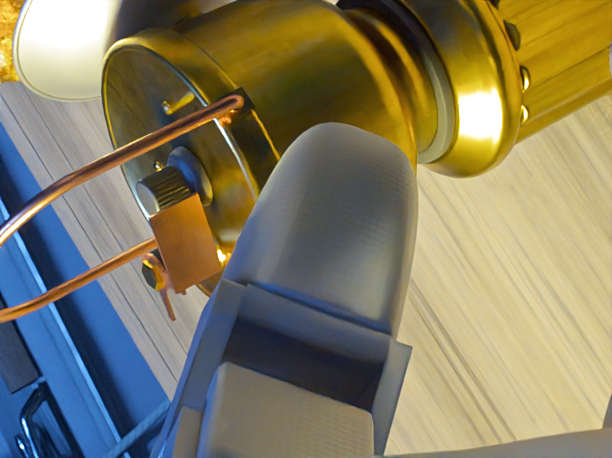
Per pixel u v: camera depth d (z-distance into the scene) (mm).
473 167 350
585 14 343
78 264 2377
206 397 181
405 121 318
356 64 313
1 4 612
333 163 202
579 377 465
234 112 296
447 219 486
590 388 463
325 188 199
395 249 199
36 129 794
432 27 330
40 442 2427
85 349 2360
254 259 194
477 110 335
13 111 812
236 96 294
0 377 2551
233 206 311
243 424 168
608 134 397
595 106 397
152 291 760
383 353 193
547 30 337
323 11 319
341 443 173
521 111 342
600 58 351
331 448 171
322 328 192
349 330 192
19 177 2364
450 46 330
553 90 345
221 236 324
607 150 401
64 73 347
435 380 546
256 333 193
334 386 199
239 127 298
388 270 196
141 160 342
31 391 2400
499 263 473
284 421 172
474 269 487
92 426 2348
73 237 828
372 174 203
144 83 320
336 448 171
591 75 350
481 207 466
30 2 326
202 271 317
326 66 311
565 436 96
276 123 303
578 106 359
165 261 312
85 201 782
